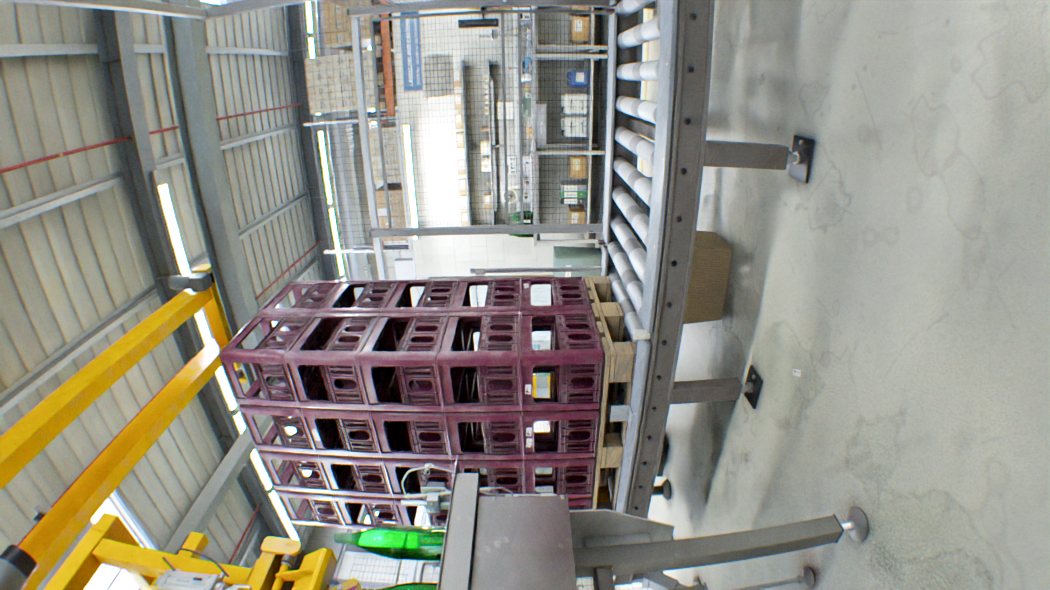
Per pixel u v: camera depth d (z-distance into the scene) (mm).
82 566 899
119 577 3645
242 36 6185
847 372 1215
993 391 708
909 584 861
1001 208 690
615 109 2308
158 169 4528
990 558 652
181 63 2819
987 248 731
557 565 871
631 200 2178
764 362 1746
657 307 1624
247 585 959
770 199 1677
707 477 2308
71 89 3267
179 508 4668
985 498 694
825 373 1328
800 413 1465
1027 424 620
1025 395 631
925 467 877
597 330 2070
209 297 3528
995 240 710
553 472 2677
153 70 4361
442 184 6071
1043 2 527
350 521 2318
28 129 2846
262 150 7129
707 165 1414
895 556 929
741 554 1060
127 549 981
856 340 1178
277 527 6330
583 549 1085
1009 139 655
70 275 3420
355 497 2222
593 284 2496
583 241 5706
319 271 9536
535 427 11372
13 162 2729
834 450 1253
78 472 3302
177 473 4741
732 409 2040
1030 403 619
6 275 2710
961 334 801
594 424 2038
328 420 2315
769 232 1698
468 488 1029
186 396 3145
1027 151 618
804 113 1394
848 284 1218
